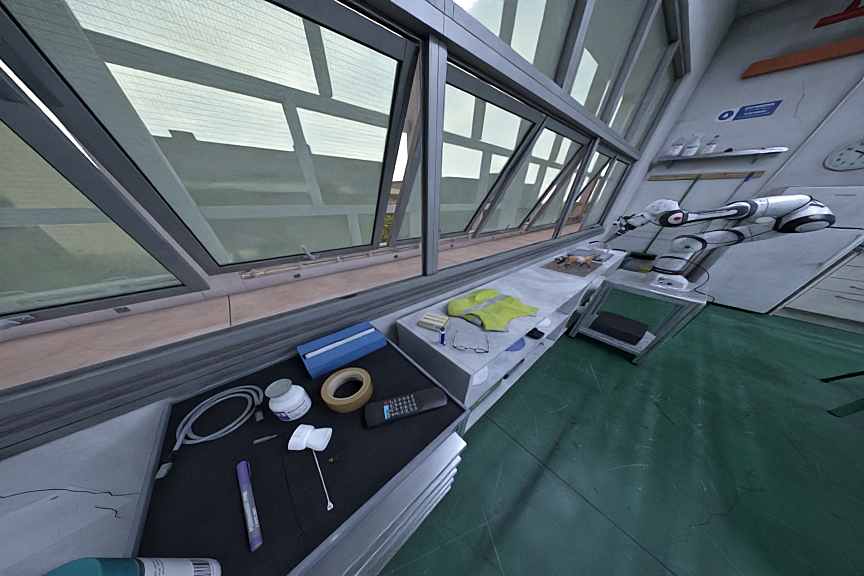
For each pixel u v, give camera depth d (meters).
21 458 0.374
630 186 2.390
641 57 1.766
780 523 0.736
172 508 0.309
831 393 1.230
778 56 1.800
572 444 0.964
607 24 1.432
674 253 1.212
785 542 0.695
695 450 0.946
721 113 2.091
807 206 0.825
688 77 1.815
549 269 1.412
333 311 0.682
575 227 5.101
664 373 1.359
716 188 2.288
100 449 0.440
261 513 0.305
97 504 0.485
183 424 0.417
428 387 0.508
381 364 0.576
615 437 0.994
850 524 0.735
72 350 0.983
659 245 2.783
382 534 0.305
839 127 1.740
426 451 0.374
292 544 0.278
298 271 1.779
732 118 2.060
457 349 0.670
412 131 1.896
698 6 1.262
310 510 0.309
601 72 3.350
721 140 2.151
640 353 1.372
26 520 0.419
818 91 1.743
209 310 1.330
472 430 1.018
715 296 2.193
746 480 0.847
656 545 0.686
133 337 1.075
